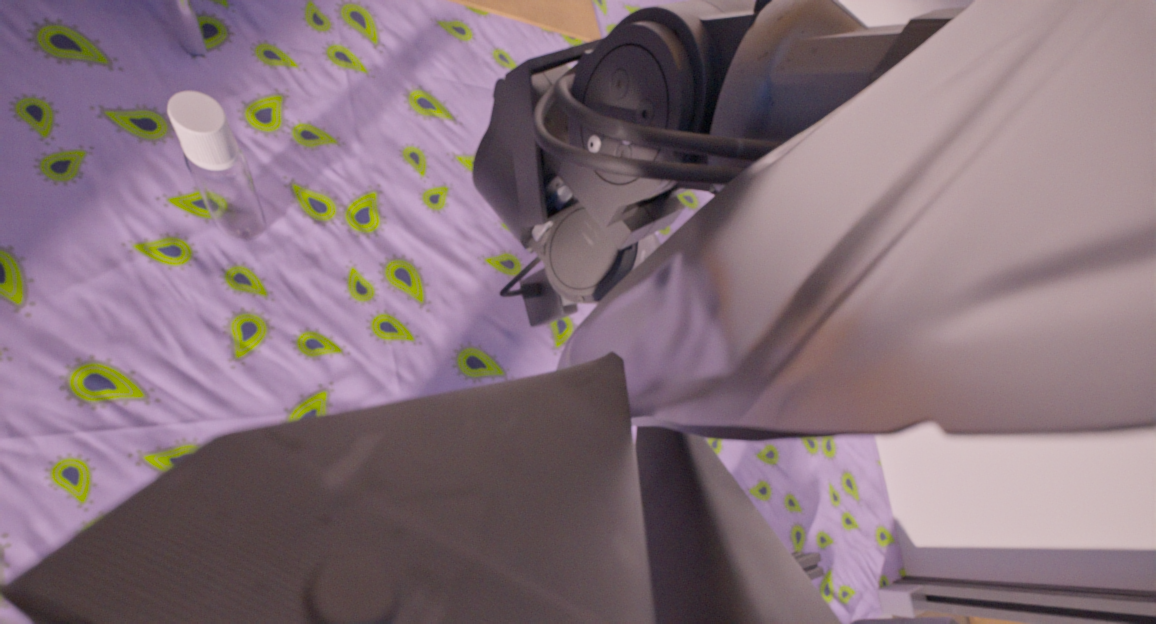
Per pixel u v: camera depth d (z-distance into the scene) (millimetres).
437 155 375
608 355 83
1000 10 53
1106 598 371
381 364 334
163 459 274
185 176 299
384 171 355
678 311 81
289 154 328
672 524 60
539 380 52
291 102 333
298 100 335
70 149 274
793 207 61
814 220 55
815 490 505
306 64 341
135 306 278
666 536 59
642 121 142
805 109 116
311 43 345
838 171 59
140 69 295
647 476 75
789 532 479
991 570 470
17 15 271
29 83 270
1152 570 364
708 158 142
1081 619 387
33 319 257
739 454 464
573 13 455
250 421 296
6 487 243
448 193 374
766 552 54
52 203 267
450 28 398
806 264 50
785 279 51
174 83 303
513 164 211
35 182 265
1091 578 399
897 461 544
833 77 108
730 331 53
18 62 269
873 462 557
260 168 318
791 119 119
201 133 225
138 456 269
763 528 60
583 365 68
